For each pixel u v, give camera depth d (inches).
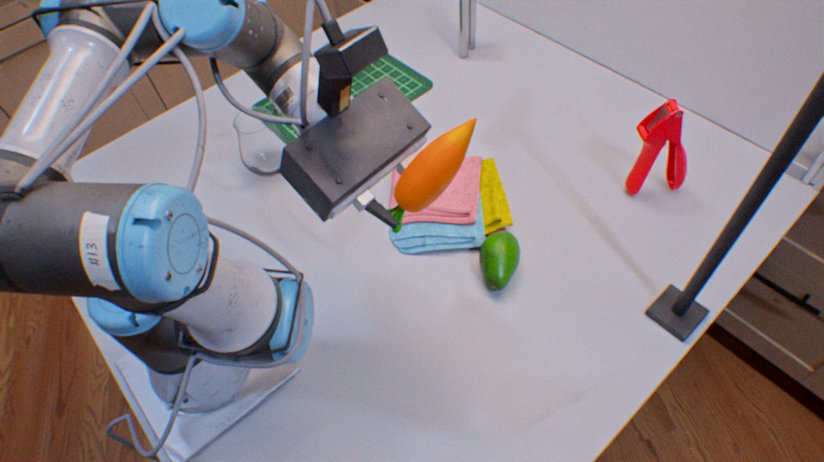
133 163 37.73
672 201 32.24
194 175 15.58
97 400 56.55
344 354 27.79
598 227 31.48
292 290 21.03
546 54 41.83
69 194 12.49
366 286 30.19
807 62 29.27
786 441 49.10
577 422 24.85
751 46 31.16
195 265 13.72
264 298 19.45
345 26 46.23
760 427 50.06
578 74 40.08
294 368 27.12
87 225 11.93
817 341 44.00
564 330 27.71
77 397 56.90
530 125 37.10
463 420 25.31
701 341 55.72
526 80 40.07
